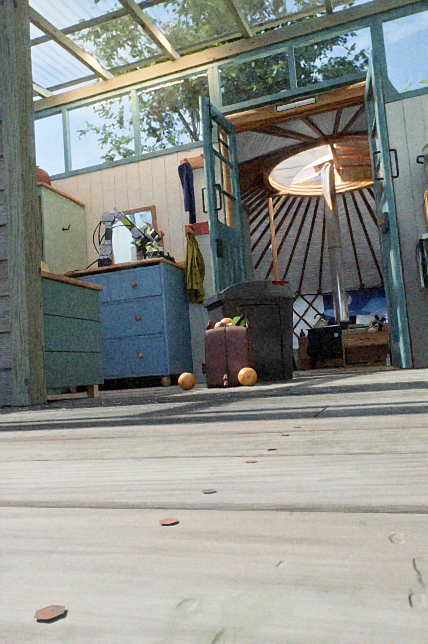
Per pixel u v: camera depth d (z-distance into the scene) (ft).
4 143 5.578
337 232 23.870
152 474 1.002
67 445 1.601
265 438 1.413
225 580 0.467
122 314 11.069
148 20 11.109
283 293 8.291
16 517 0.754
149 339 10.816
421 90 10.646
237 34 12.171
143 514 0.716
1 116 5.717
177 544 0.577
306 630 0.368
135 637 0.377
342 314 23.486
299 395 3.426
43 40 11.535
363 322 29.994
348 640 0.351
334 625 0.372
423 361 10.291
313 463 0.990
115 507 0.794
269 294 8.206
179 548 0.563
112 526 0.668
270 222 24.882
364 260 30.754
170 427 1.907
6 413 4.005
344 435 1.355
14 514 0.773
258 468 0.981
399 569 0.463
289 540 0.562
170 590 0.455
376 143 10.828
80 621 0.409
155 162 12.636
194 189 12.239
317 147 20.678
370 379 5.537
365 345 19.046
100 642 0.374
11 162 5.529
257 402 3.025
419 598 0.405
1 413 4.070
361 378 6.046
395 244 9.255
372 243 29.275
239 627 0.380
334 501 0.704
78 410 3.663
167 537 0.605
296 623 0.379
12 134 5.549
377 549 0.516
